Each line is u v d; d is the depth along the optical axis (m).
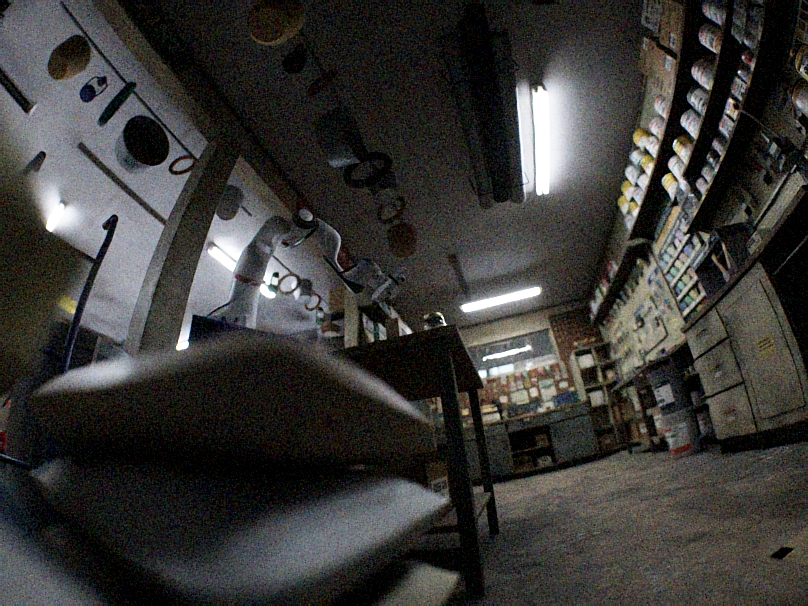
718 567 0.319
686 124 1.457
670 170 2.013
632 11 1.343
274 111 2.021
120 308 3.947
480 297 4.986
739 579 0.230
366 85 1.971
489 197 2.771
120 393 0.163
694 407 1.886
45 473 0.181
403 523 0.233
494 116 2.031
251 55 1.586
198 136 2.025
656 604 0.326
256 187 2.288
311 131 2.244
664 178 1.988
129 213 2.473
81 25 0.778
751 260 0.908
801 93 0.340
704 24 0.838
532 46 1.739
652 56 1.393
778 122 0.759
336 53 1.716
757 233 1.103
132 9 0.726
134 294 3.700
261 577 0.095
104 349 0.698
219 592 0.076
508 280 4.619
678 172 1.773
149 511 0.120
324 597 0.136
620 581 0.495
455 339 1.055
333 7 1.418
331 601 0.182
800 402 0.619
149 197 2.392
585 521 1.148
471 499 0.793
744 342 1.034
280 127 2.155
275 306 4.529
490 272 4.377
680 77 1.271
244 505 0.139
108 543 0.100
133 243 2.850
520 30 1.633
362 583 0.225
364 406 0.224
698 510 0.691
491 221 3.450
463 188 2.987
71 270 0.057
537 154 2.562
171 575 0.079
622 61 1.750
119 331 4.602
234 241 3.200
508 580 0.727
